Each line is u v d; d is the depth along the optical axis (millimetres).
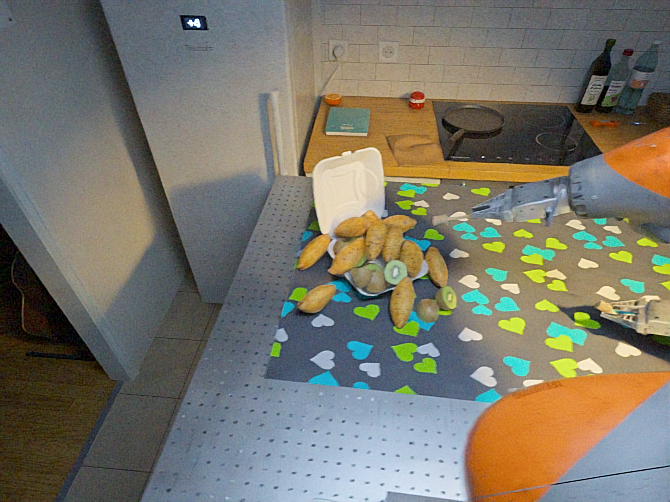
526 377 848
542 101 1881
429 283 1039
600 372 856
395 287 950
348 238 1106
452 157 1519
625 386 324
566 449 297
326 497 688
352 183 1094
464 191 1333
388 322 951
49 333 1782
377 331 933
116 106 1626
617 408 308
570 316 962
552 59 1759
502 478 312
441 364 870
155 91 1390
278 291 1022
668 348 898
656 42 1606
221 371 861
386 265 1079
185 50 1291
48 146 1295
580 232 1183
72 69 1378
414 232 1184
